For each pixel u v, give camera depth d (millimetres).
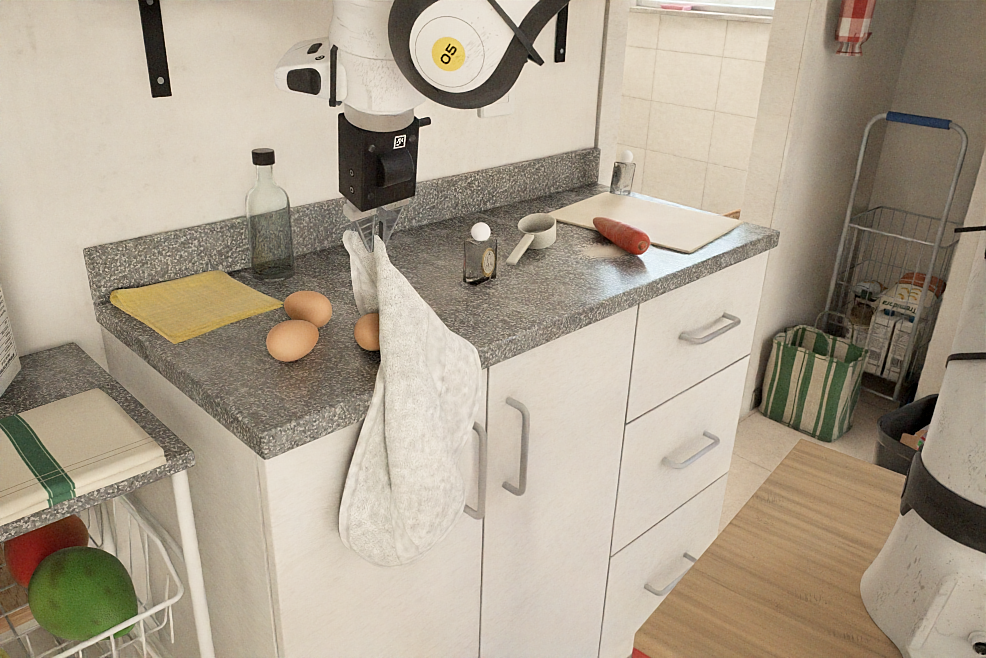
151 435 816
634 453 1293
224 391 818
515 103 1434
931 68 2539
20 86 889
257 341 925
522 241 1213
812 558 732
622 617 1461
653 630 647
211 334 937
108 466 745
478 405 919
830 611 673
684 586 694
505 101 1397
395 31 562
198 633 884
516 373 1007
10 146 901
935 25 2499
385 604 971
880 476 855
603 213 1425
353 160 733
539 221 1274
